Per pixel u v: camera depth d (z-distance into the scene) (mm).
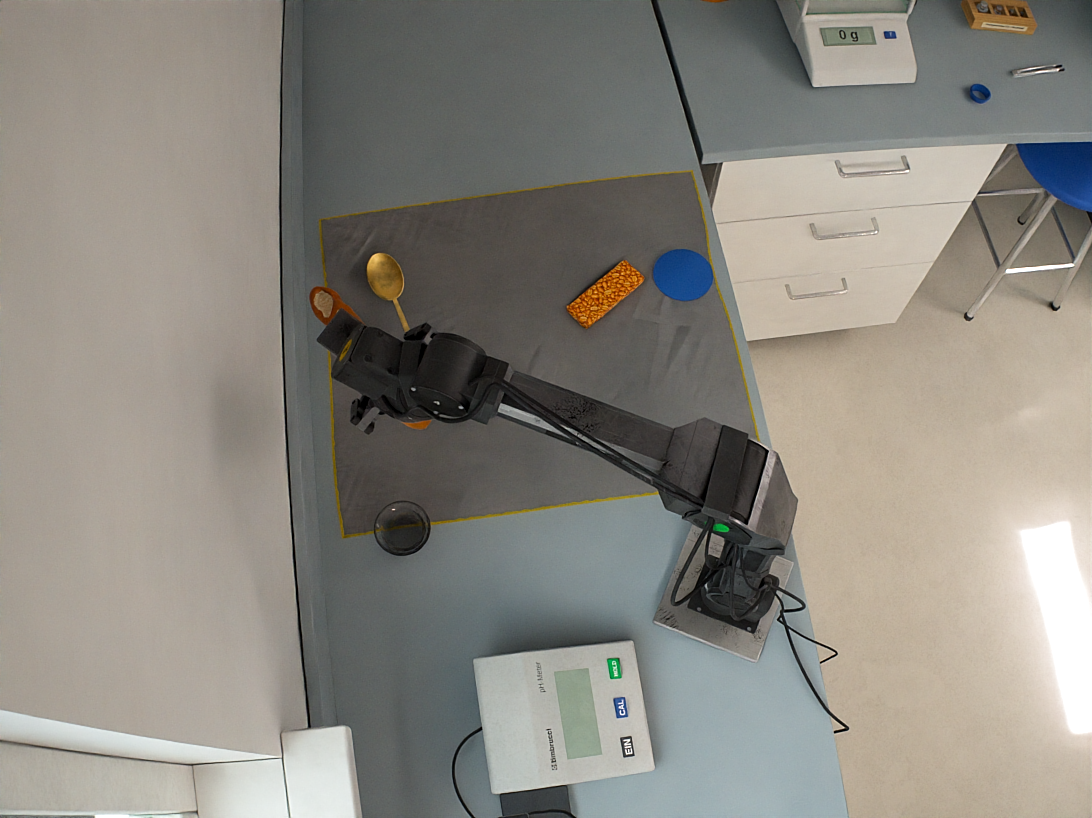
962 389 2346
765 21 1629
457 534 1291
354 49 1604
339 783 972
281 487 1195
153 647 692
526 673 1151
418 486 1314
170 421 815
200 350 930
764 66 1588
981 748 2022
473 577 1269
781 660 1228
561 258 1443
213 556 881
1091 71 1614
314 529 1262
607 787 1170
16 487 516
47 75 598
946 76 1591
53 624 535
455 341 840
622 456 827
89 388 645
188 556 810
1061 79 1602
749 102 1557
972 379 2357
